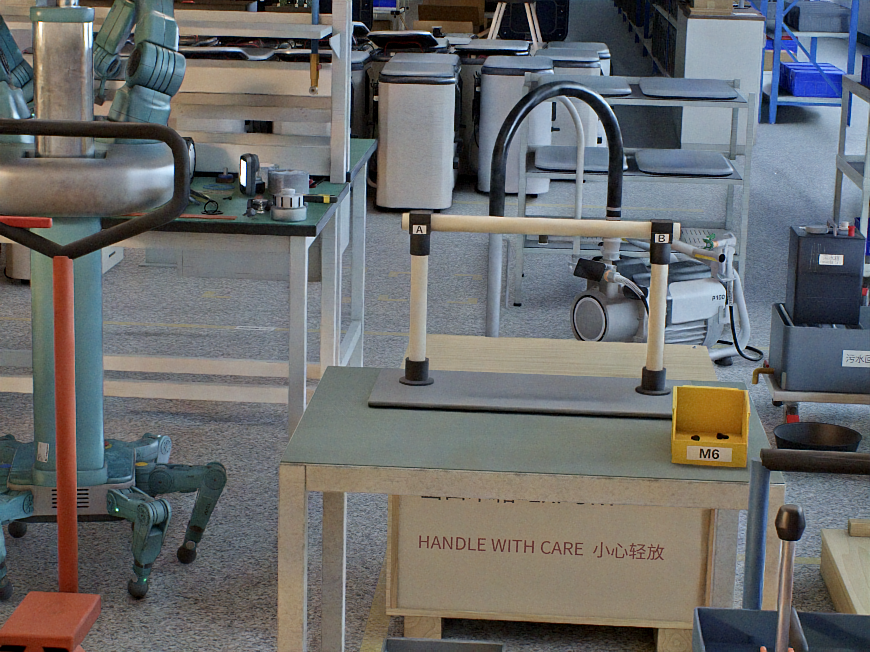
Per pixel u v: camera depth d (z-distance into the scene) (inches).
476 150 429.32
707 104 287.98
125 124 115.24
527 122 314.51
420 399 122.09
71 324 118.20
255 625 163.49
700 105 288.09
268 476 205.83
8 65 168.79
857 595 162.12
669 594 157.49
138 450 181.26
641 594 157.65
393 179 380.26
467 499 156.85
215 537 185.74
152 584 172.60
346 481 109.42
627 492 108.46
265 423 226.63
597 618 158.08
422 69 380.43
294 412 187.89
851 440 220.33
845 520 195.98
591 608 158.21
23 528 183.00
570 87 241.65
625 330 252.09
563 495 108.75
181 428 223.56
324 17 206.92
